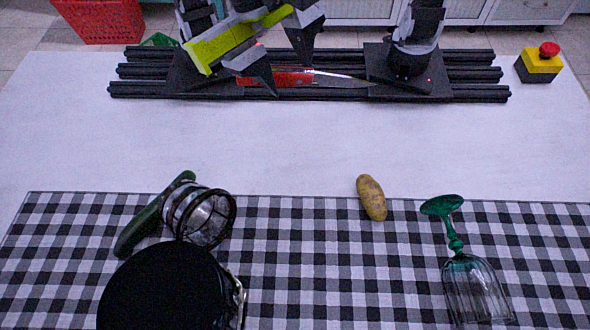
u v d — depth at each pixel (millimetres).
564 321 545
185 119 785
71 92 836
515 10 1983
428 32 680
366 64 824
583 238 618
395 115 783
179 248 475
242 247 617
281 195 673
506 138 743
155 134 762
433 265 595
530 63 799
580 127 756
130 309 433
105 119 788
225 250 614
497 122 767
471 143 737
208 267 460
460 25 2213
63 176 706
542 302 560
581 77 1940
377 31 2194
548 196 666
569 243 613
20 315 561
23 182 699
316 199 667
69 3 1891
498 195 668
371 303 562
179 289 445
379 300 565
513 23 2045
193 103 812
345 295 570
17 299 575
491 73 809
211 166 714
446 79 792
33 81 858
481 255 603
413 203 660
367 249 612
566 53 2050
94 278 591
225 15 2261
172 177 701
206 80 780
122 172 709
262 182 691
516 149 727
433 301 563
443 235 624
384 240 620
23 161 727
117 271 458
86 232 637
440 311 554
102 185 693
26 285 587
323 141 745
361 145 738
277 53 859
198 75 789
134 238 600
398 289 574
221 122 779
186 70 799
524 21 2033
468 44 2111
